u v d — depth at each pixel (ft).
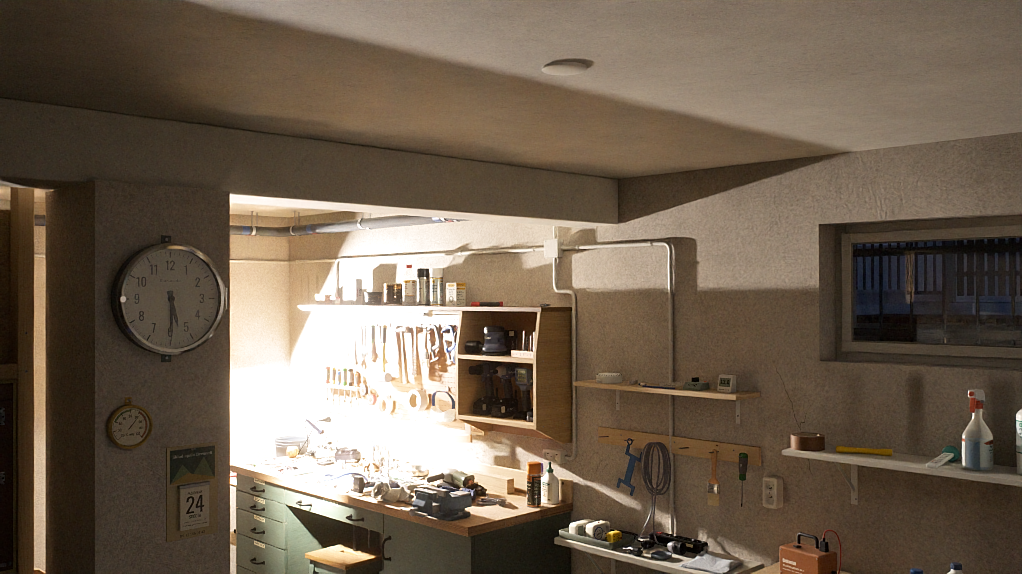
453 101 7.904
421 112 8.377
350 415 18.029
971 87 7.442
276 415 19.402
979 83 7.301
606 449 13.434
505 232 14.949
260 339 19.157
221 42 6.031
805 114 8.541
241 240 18.876
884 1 5.236
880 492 10.554
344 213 18.194
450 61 6.547
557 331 13.705
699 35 5.911
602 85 7.319
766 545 11.585
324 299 17.970
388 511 13.632
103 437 7.978
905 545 10.350
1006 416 9.610
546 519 13.505
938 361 10.515
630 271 13.130
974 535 9.831
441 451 16.073
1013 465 9.561
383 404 17.133
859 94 7.689
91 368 7.992
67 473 8.397
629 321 13.140
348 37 5.926
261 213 18.672
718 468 12.086
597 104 8.053
